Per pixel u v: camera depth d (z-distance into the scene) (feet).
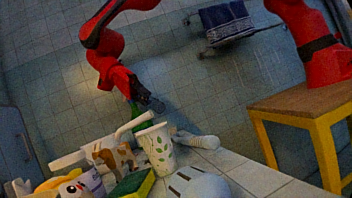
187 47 3.120
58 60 2.789
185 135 2.384
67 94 2.776
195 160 1.345
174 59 3.071
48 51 2.773
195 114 3.055
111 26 2.954
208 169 1.103
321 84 1.541
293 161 3.276
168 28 3.095
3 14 2.677
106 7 1.828
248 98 3.220
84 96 2.813
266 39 3.372
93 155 1.353
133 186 1.002
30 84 2.695
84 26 1.888
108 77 2.158
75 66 2.824
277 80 3.340
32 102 2.682
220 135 3.093
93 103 2.826
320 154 1.097
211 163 1.175
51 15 2.816
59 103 2.747
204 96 3.101
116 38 2.142
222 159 1.167
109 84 2.235
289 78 3.387
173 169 1.286
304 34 1.566
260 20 3.386
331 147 1.051
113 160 1.458
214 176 0.612
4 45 2.658
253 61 3.290
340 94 1.111
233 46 3.251
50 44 2.785
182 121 3.014
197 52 3.140
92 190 1.092
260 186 0.722
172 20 3.117
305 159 3.323
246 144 3.152
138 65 2.974
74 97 2.789
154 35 3.050
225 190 0.585
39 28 2.772
